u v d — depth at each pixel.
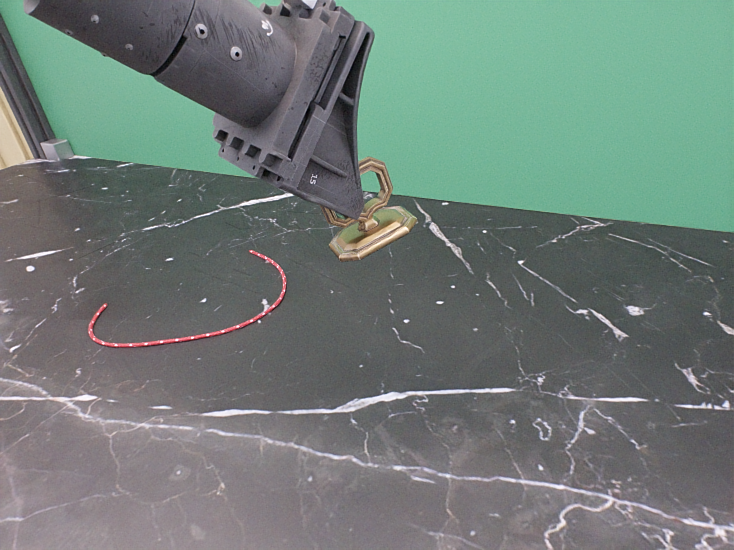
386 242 0.353
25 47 1.003
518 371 0.460
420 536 0.339
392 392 0.449
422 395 0.444
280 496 0.371
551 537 0.333
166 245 0.722
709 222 0.643
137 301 0.605
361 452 0.398
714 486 0.356
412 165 0.776
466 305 0.550
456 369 0.468
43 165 1.067
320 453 0.400
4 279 0.672
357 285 0.599
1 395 0.486
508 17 0.619
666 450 0.382
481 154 0.721
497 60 0.649
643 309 0.523
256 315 0.563
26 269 0.691
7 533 0.366
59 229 0.793
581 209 0.701
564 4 0.589
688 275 0.568
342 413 0.433
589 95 0.625
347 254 0.354
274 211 0.795
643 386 0.436
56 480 0.399
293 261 0.658
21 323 0.584
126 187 0.928
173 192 0.892
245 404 0.450
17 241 0.767
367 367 0.479
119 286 0.637
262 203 0.825
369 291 0.587
